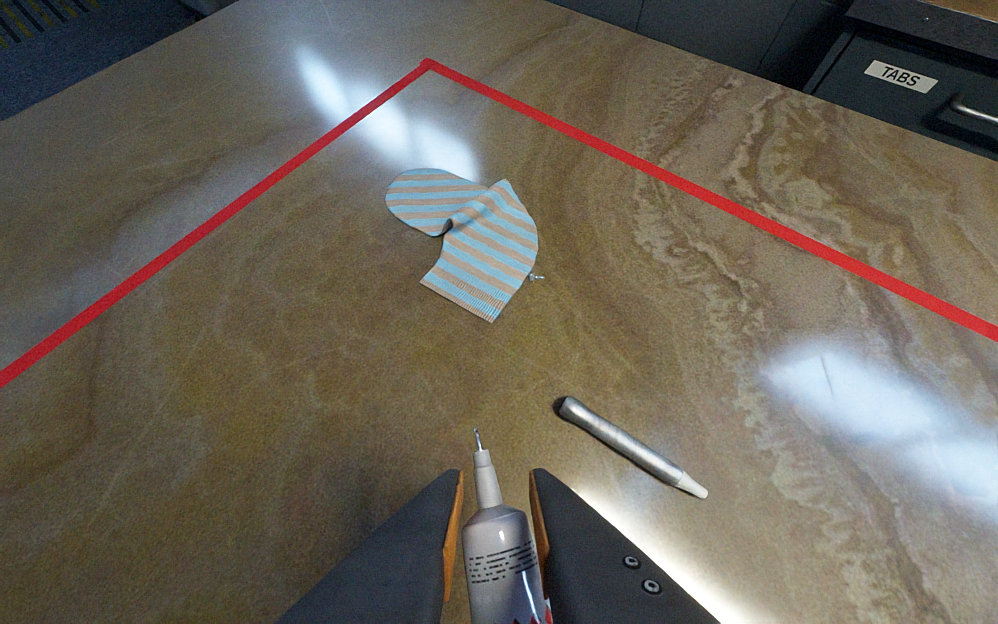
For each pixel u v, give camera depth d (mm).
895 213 365
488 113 447
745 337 312
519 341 316
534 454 276
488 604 103
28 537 261
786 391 291
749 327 316
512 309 330
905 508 254
